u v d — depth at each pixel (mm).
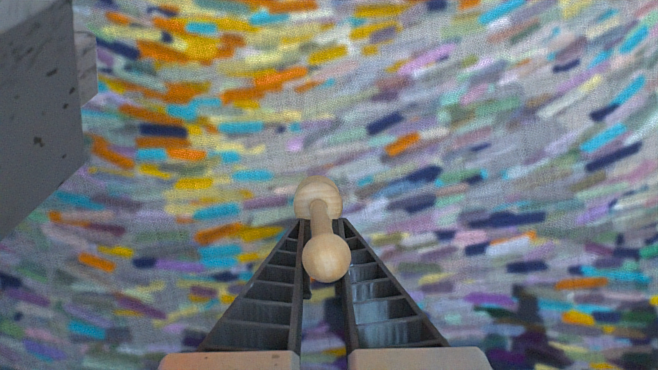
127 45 220
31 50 58
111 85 222
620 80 229
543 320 241
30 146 68
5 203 70
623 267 239
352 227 168
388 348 104
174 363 96
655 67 228
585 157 232
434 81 226
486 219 234
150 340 236
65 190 226
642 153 233
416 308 119
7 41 54
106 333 235
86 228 229
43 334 234
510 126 230
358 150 229
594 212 236
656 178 235
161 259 232
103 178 226
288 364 96
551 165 232
